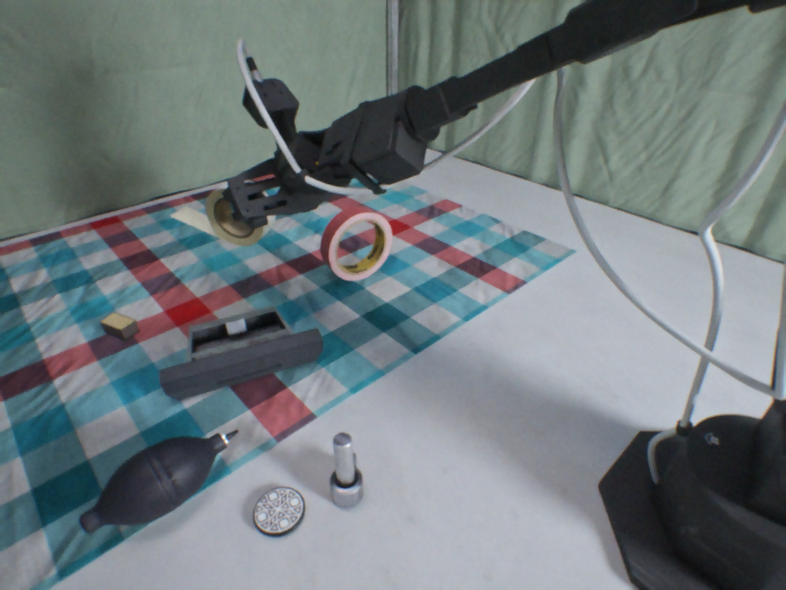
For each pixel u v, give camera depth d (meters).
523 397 0.524
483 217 0.907
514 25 0.958
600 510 0.413
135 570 0.368
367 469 0.447
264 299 0.675
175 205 0.944
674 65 0.784
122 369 0.554
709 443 0.373
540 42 0.285
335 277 0.725
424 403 0.516
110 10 0.794
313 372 0.553
